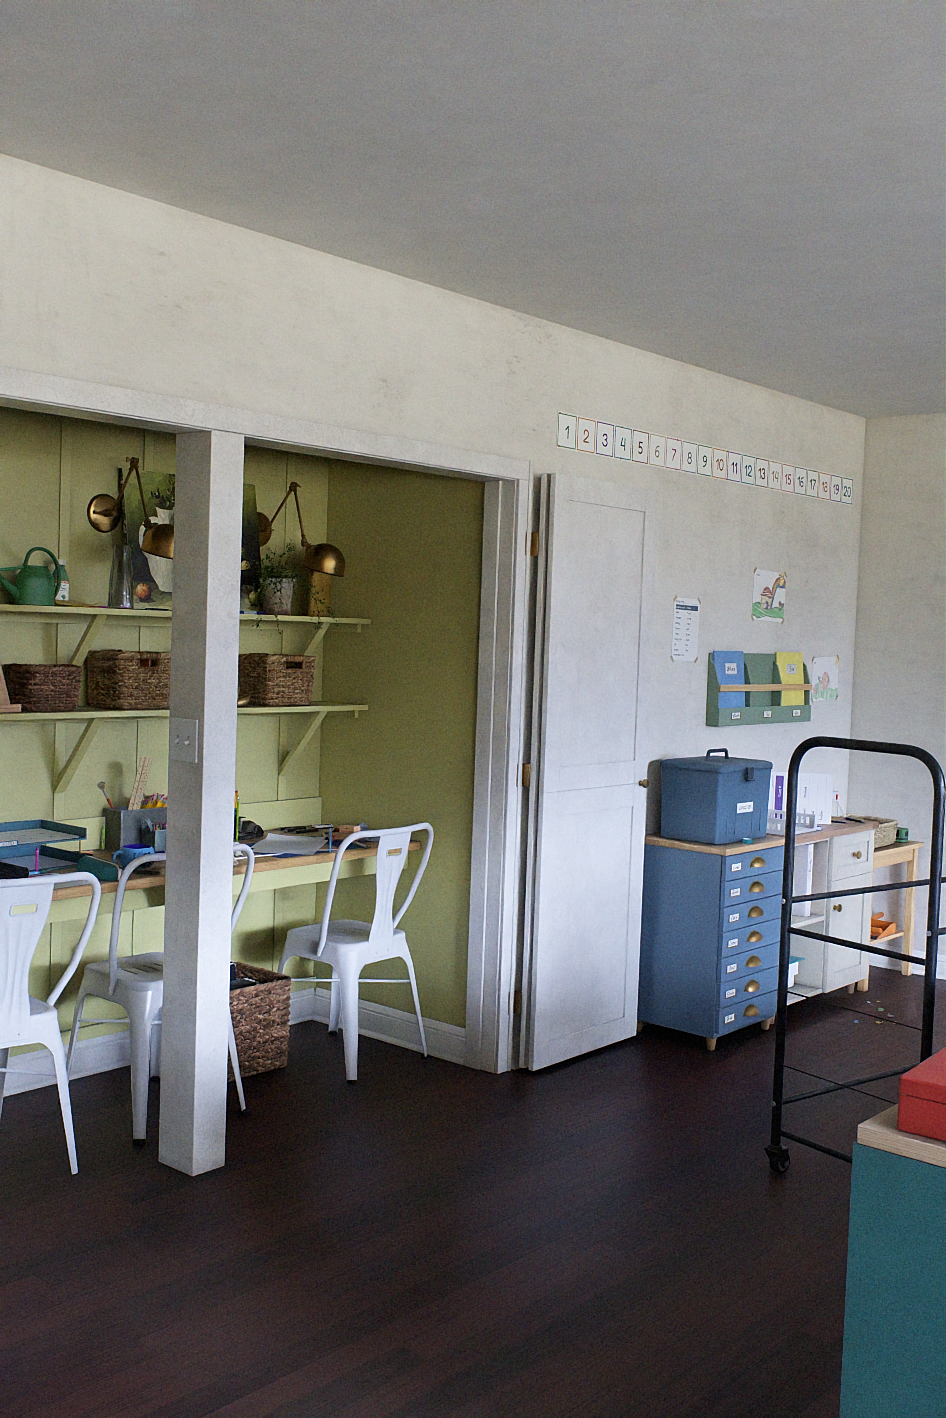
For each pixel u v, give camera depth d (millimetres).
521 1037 4932
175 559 3912
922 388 5919
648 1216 3746
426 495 5096
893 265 4009
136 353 3624
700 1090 4801
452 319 4518
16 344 3367
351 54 2660
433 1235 3582
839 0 2364
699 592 5729
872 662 6753
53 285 3432
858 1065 5148
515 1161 4100
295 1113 4436
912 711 6627
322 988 5491
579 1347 3047
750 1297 3306
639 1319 3181
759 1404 2845
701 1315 3210
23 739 4502
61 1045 3905
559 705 4890
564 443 4995
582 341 5041
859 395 6140
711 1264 3473
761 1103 4689
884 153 3095
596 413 5130
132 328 3610
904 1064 5180
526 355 4809
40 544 4507
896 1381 2183
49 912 4054
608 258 4042
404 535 5170
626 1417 2781
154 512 4775
